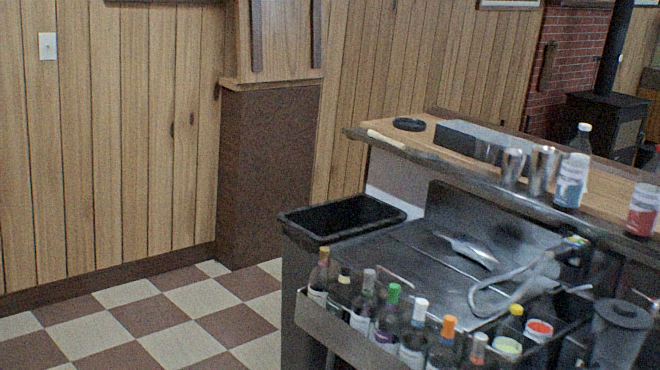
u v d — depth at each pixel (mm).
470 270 2295
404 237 2500
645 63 7019
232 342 3049
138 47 3062
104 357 2848
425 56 4497
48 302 3175
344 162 4295
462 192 2550
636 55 6798
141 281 3479
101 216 3223
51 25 2766
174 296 3373
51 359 2798
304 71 3530
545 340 1925
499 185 2288
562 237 2246
